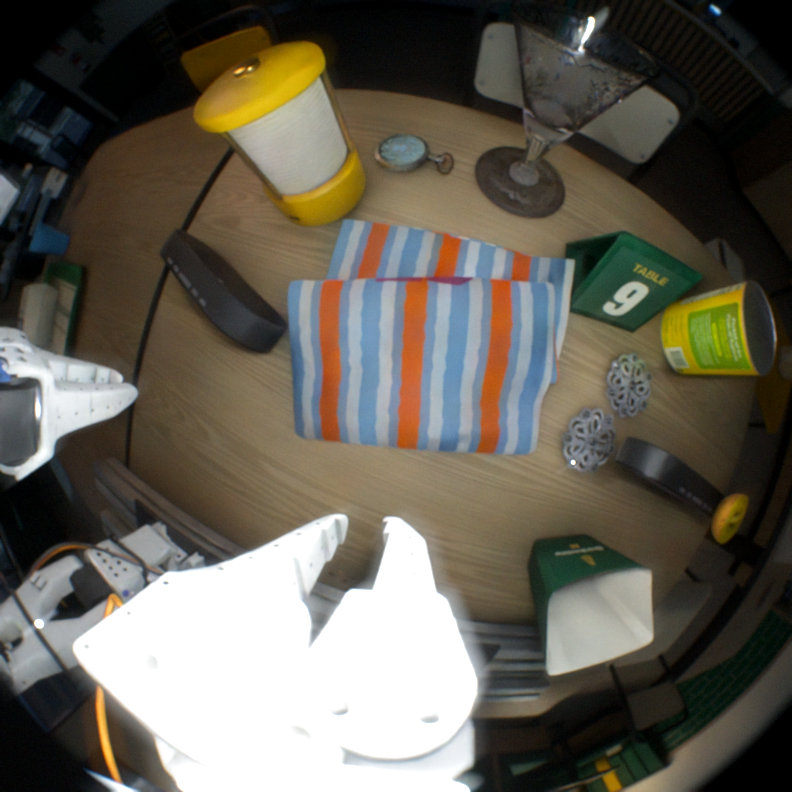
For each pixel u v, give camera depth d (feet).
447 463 0.720
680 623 1.576
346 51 2.936
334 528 0.310
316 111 0.356
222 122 0.264
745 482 2.775
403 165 0.650
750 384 0.610
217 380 0.758
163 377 0.778
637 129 0.753
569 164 0.644
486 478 0.715
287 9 2.398
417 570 0.204
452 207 0.685
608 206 0.643
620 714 2.717
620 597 0.490
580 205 0.653
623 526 0.689
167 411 0.783
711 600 2.889
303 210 0.612
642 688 3.115
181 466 0.789
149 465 0.806
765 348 0.314
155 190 0.757
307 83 0.268
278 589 0.183
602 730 2.470
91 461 0.858
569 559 0.569
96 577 0.285
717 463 0.644
